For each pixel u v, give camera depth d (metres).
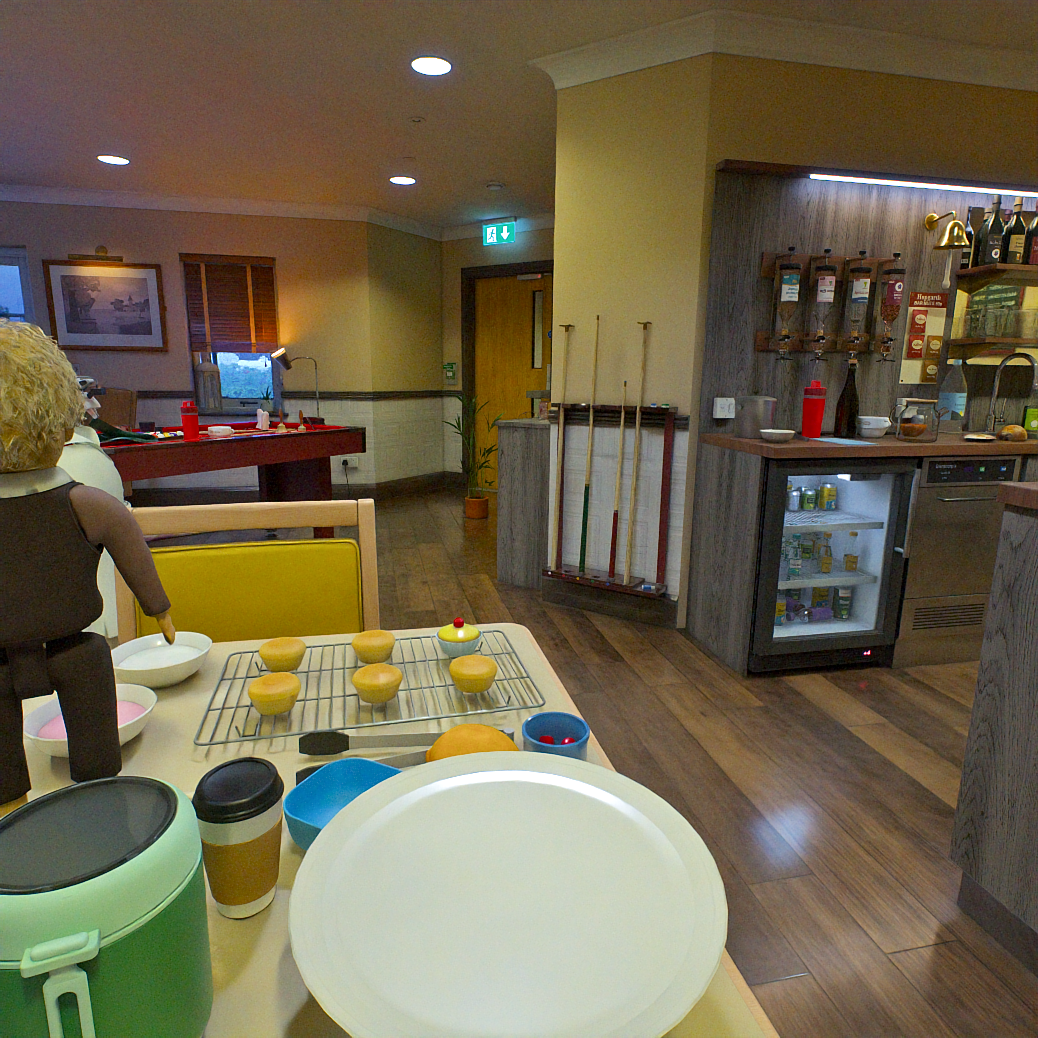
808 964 1.344
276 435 3.797
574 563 3.363
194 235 5.415
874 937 1.411
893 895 1.526
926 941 1.402
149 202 5.287
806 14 2.539
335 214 5.590
